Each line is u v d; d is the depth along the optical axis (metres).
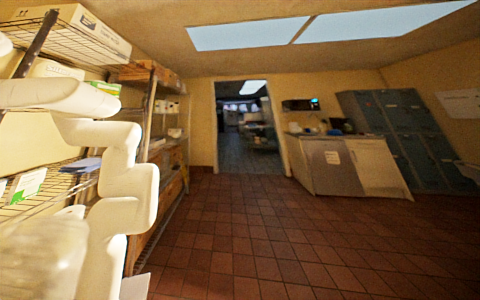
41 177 0.509
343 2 1.123
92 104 0.299
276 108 2.788
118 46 0.924
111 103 0.346
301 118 2.656
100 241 0.340
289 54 2.097
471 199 1.665
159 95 2.209
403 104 2.147
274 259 1.013
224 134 7.328
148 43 1.716
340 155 1.874
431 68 2.076
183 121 2.947
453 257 1.008
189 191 1.930
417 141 1.998
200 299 0.799
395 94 2.219
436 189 1.791
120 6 1.130
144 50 1.899
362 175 1.794
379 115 2.184
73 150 0.963
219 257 1.033
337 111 2.617
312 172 1.846
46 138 0.827
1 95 0.215
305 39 1.661
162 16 1.252
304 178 1.983
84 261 0.325
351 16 1.275
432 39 1.722
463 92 1.723
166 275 0.922
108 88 0.868
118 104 0.371
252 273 0.926
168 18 1.279
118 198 0.399
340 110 2.616
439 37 1.677
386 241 1.140
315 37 1.620
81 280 0.312
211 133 2.777
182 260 1.015
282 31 1.492
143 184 0.374
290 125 2.435
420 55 2.180
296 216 1.432
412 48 1.959
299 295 0.810
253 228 1.290
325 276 0.903
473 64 1.723
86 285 0.307
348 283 0.864
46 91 0.240
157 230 1.283
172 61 2.301
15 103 0.216
